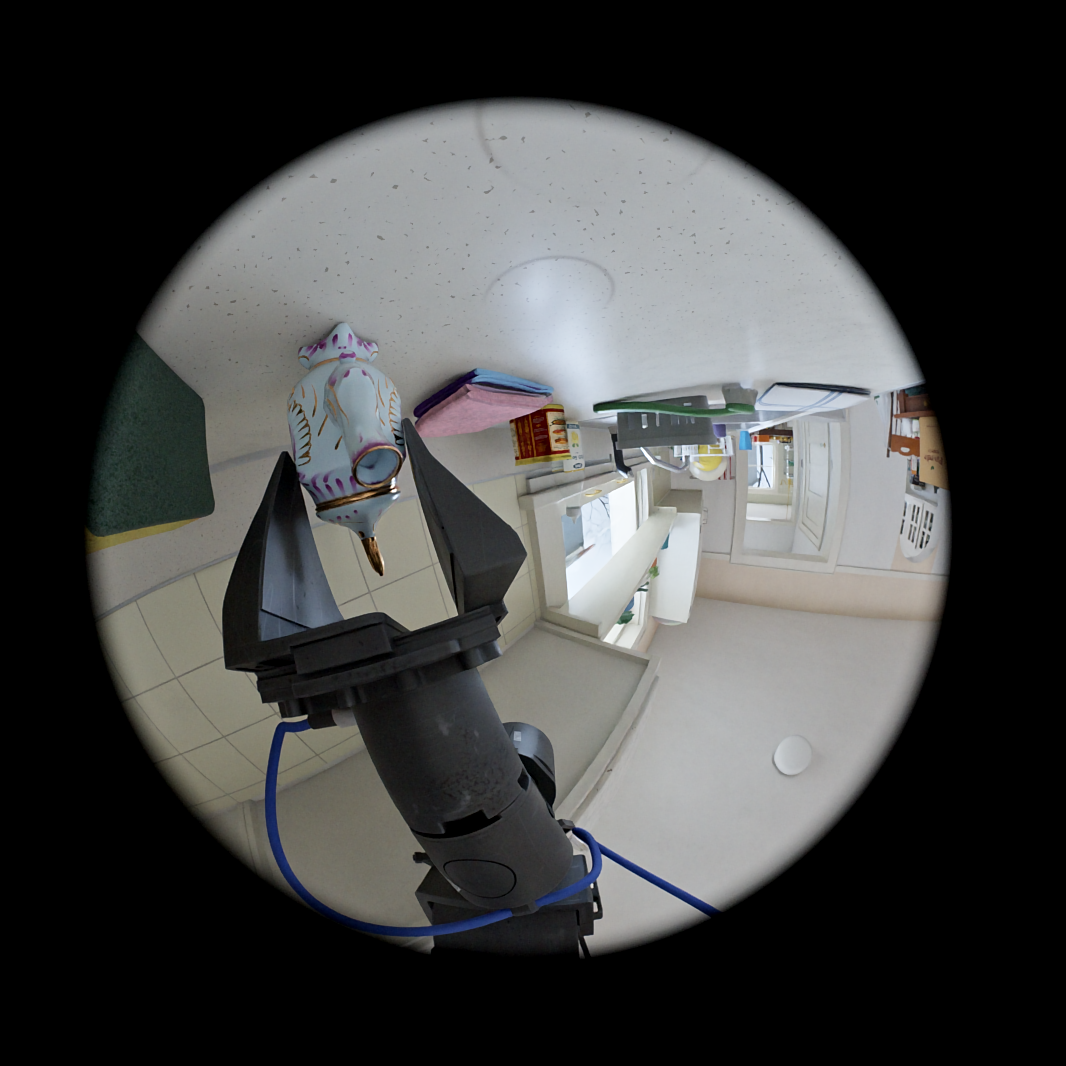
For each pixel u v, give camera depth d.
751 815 0.362
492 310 0.091
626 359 0.166
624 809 0.742
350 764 0.239
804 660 1.067
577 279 0.070
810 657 1.049
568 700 0.367
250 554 0.052
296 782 0.170
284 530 0.068
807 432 1.688
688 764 0.869
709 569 2.308
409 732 0.057
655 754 1.023
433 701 0.066
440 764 0.054
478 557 0.070
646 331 0.115
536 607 0.584
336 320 0.064
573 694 0.378
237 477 0.158
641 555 0.836
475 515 0.077
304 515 0.087
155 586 0.075
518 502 0.510
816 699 0.716
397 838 0.138
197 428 0.050
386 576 0.319
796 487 2.190
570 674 0.426
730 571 2.134
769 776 0.506
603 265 0.060
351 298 0.055
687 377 0.203
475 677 0.086
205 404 0.057
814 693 0.767
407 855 0.116
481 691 0.083
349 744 0.253
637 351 0.148
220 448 0.113
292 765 0.173
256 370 0.064
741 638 1.654
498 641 0.495
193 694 0.092
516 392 0.199
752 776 0.577
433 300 0.074
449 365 0.148
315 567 0.089
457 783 0.052
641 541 0.961
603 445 0.778
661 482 1.629
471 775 0.055
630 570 0.748
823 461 1.388
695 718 1.157
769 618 1.705
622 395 0.297
